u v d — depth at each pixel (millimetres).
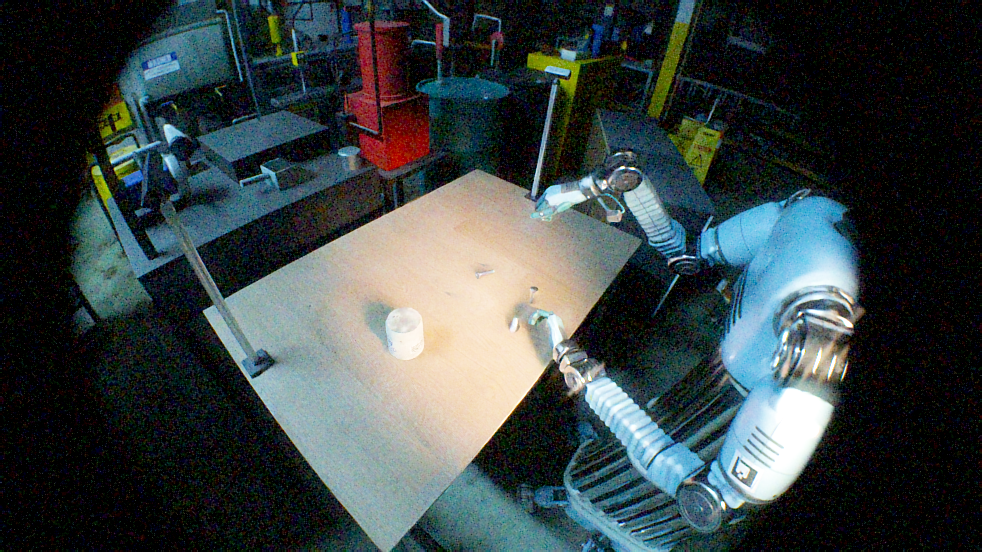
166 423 1431
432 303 1018
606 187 682
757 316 448
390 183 1630
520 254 1212
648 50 6932
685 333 2013
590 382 698
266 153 1310
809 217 438
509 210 1427
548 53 2657
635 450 583
